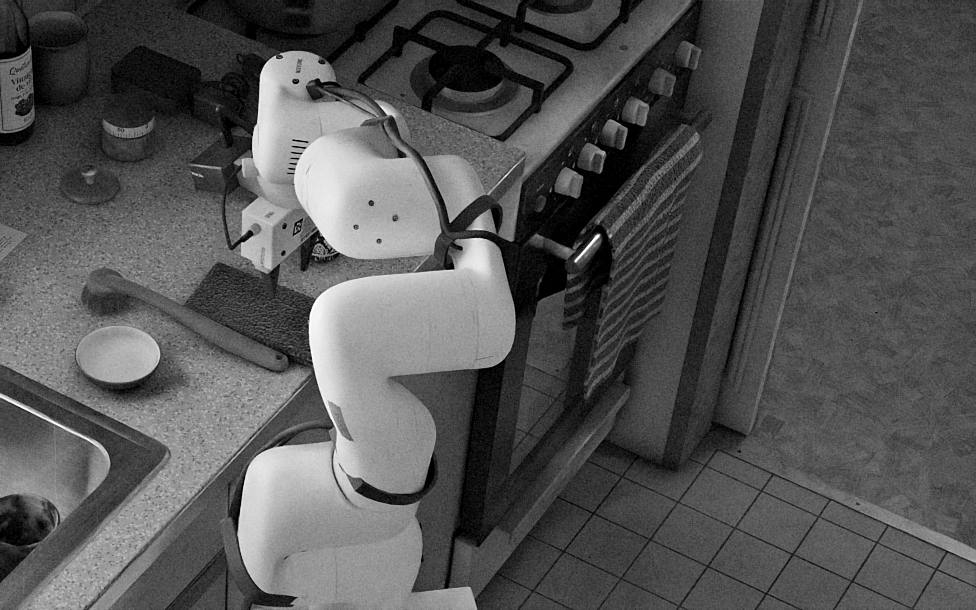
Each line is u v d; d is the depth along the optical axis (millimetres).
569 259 2883
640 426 3643
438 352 1889
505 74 2846
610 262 3124
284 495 1990
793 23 3095
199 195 2644
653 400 3592
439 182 1926
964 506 3643
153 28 2868
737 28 3082
